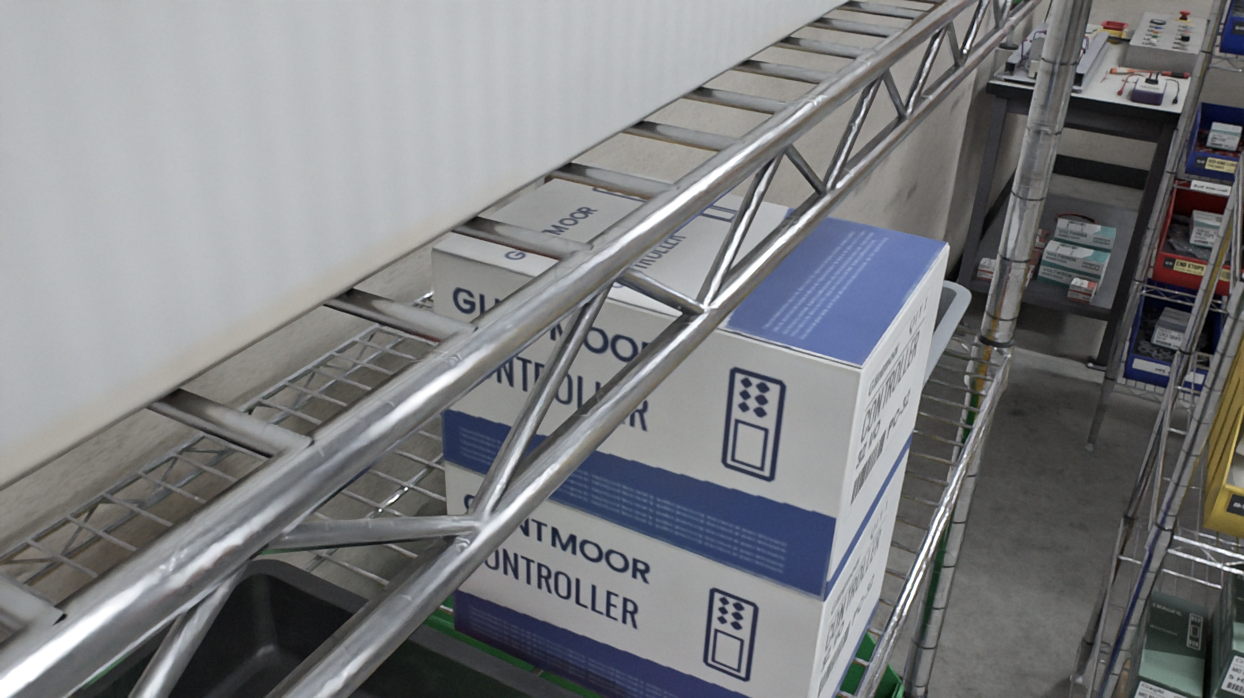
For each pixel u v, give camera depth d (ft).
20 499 2.099
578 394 1.437
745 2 0.676
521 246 0.452
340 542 0.328
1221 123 9.327
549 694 1.482
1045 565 8.716
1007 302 2.697
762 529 1.380
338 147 0.361
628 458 1.442
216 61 0.305
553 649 1.696
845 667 1.717
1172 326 9.706
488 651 2.767
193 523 0.277
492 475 0.415
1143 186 16.772
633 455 1.435
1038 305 12.992
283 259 0.350
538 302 0.399
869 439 1.358
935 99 0.973
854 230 1.567
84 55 0.266
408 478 3.341
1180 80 11.251
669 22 0.579
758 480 1.349
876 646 1.815
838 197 0.746
